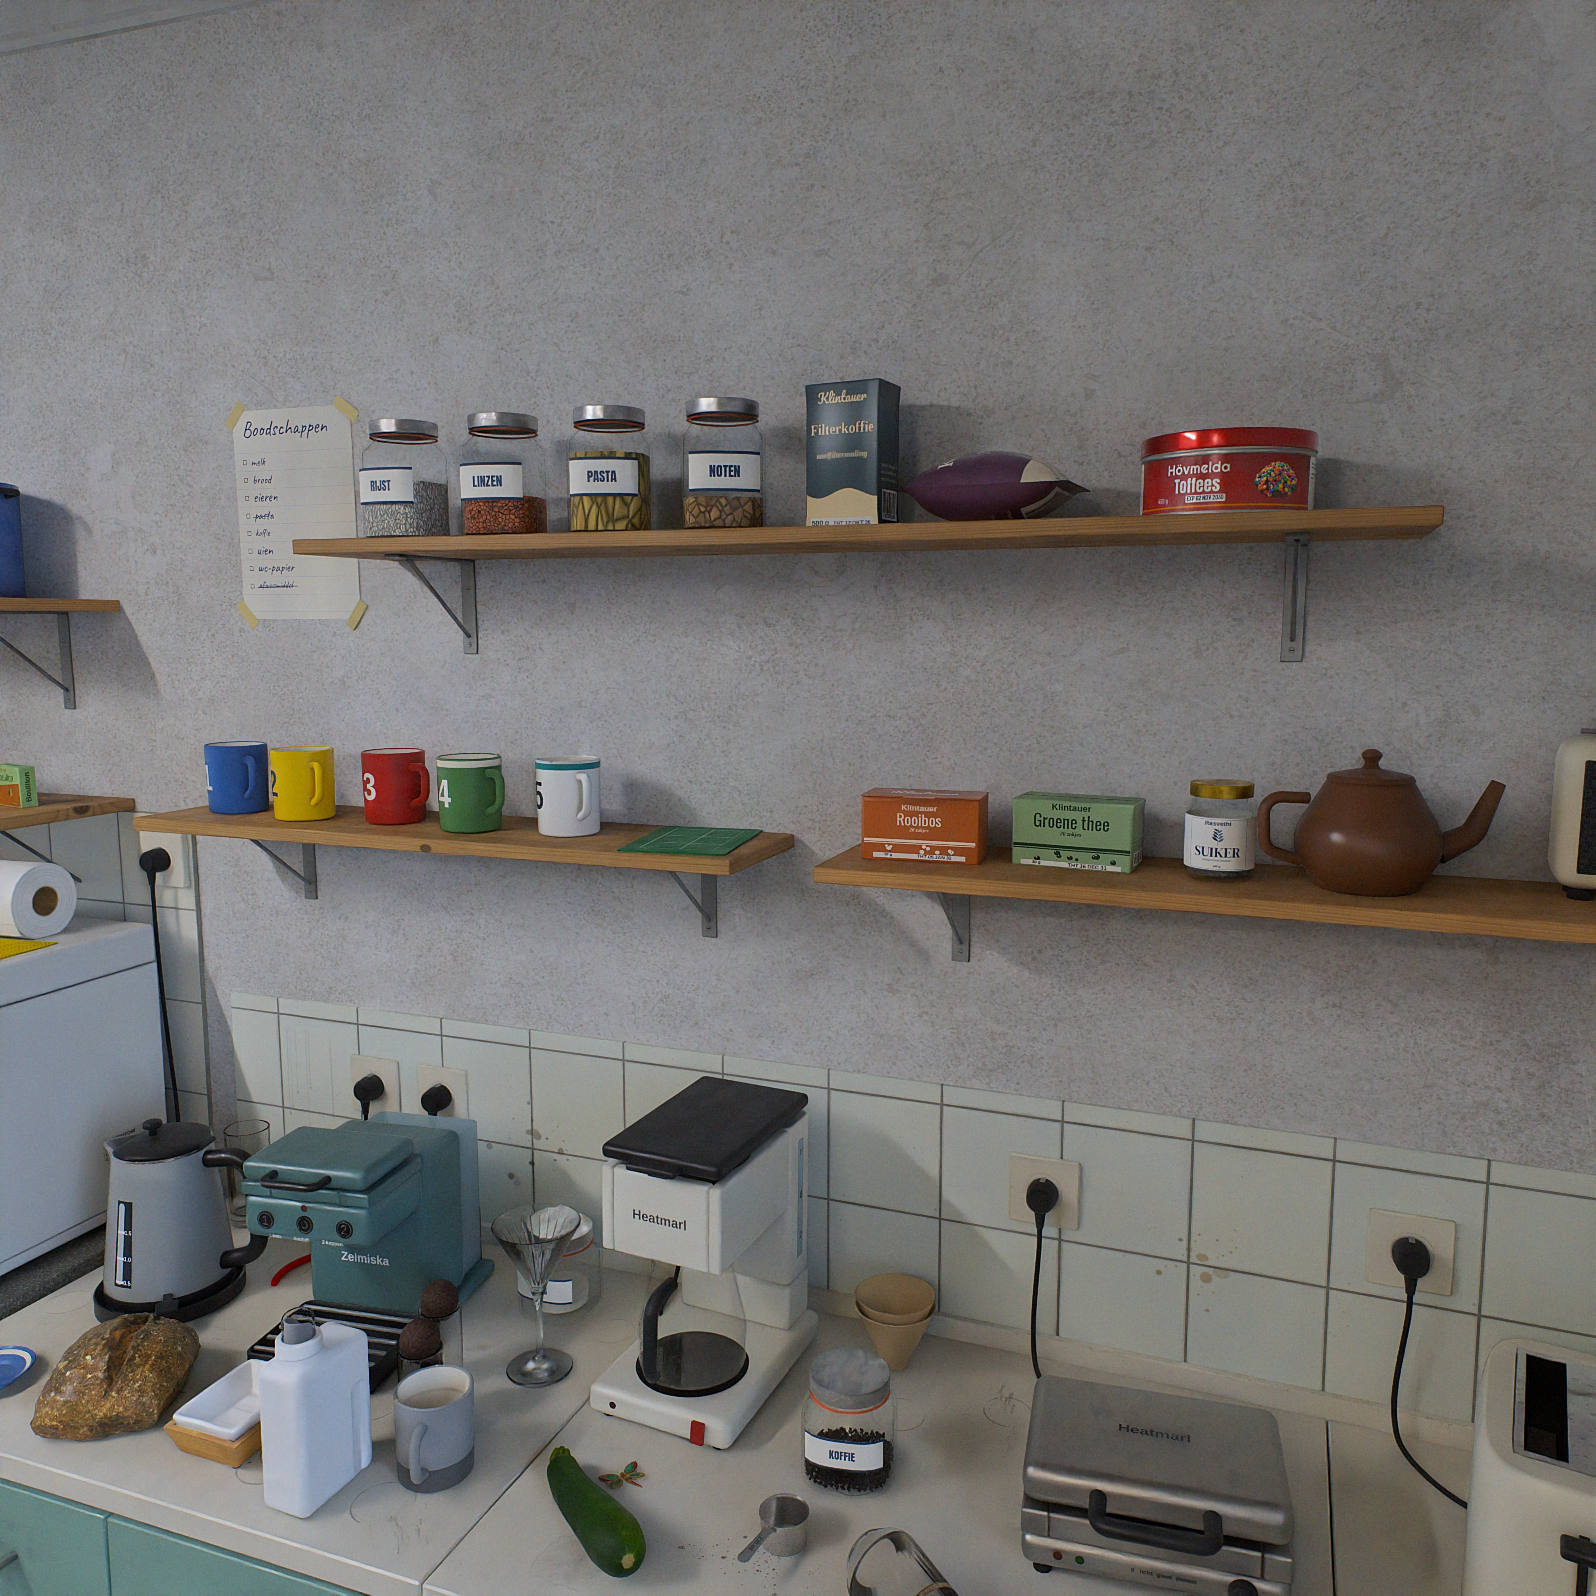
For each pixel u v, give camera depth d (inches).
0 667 82.81
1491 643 52.06
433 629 70.52
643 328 63.74
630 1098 69.40
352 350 70.10
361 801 73.80
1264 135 52.75
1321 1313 57.58
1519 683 51.89
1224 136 53.28
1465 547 51.97
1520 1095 53.79
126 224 74.57
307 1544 49.98
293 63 69.12
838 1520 51.08
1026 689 59.08
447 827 64.28
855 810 62.88
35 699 82.07
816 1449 52.24
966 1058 62.42
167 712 78.24
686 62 61.22
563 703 68.12
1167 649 56.60
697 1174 53.92
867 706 61.98
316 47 68.48
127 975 75.79
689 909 66.94
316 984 76.72
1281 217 52.89
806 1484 53.16
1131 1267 60.47
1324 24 51.52
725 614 64.08
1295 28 51.90
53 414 78.45
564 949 70.06
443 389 68.34
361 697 72.86
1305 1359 58.09
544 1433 56.50
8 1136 69.37
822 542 53.58
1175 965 58.21
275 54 69.45
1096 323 55.98
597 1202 71.03
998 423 58.03
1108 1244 60.73
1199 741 56.60
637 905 68.04
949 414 58.78
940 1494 52.58
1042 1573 48.33
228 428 73.70
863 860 56.99
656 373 63.79
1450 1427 55.87
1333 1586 49.01
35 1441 56.41
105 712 80.06
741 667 64.13
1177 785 57.18
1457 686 52.69
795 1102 60.71
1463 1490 53.12
